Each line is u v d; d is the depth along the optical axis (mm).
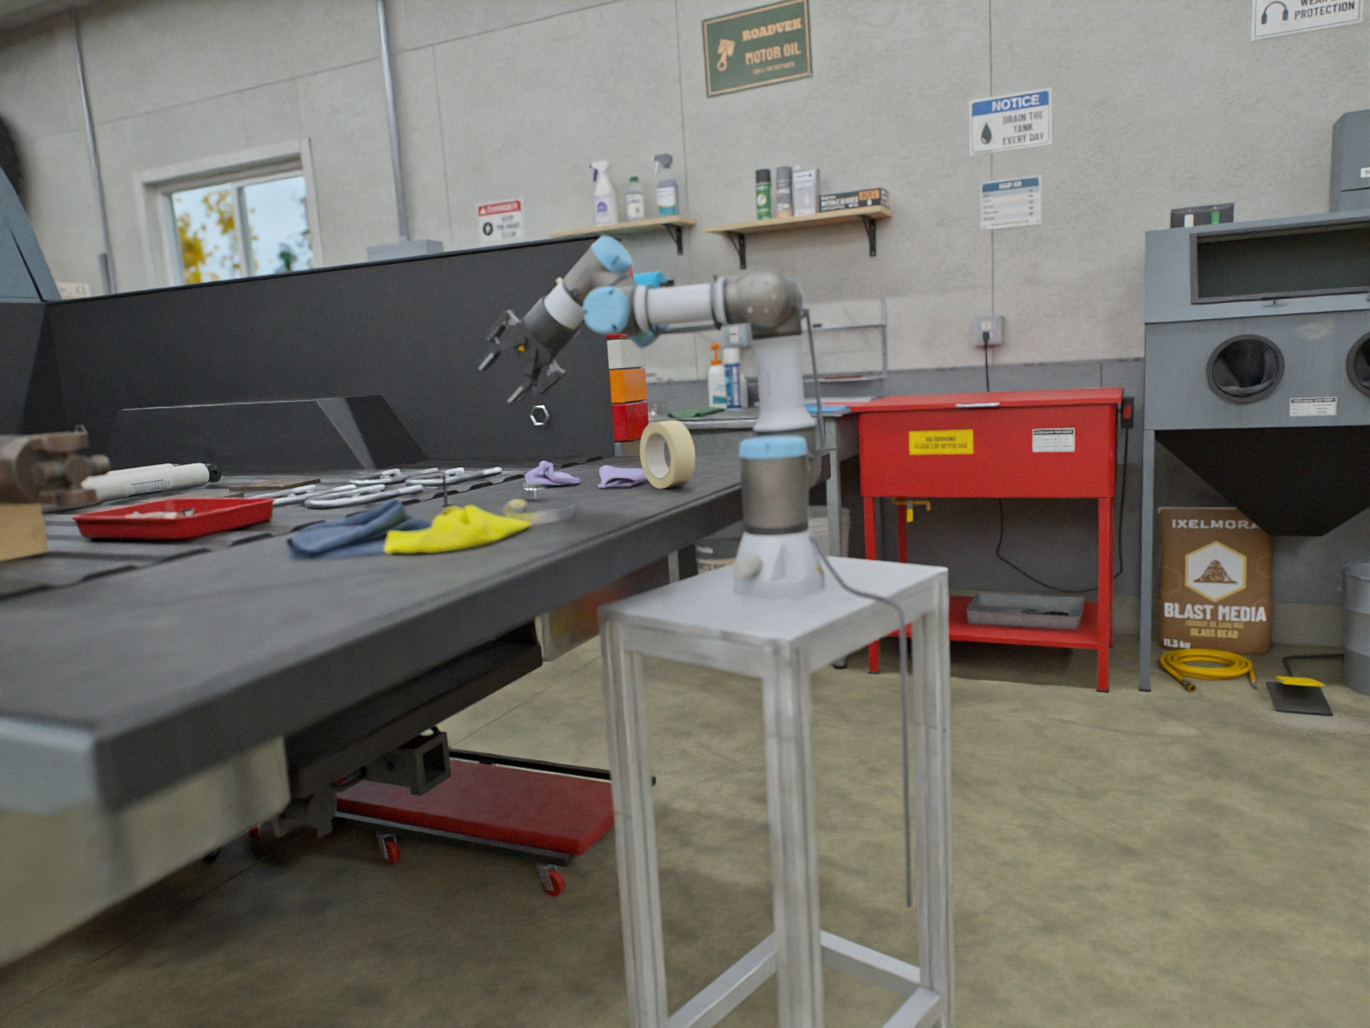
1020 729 2837
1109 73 3370
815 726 2955
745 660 1162
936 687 1415
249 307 2736
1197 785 2423
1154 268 3004
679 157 4069
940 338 3757
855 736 2860
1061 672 3296
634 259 4234
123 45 5266
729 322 1335
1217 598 3354
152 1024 1754
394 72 4579
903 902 1993
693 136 4028
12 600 1069
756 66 3869
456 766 2572
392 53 4565
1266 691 3013
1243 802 2323
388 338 2552
